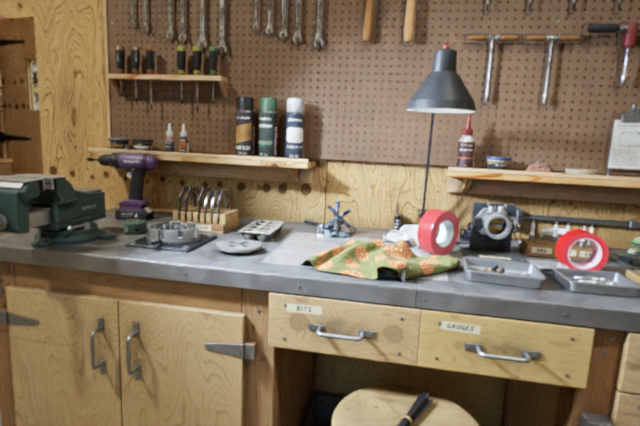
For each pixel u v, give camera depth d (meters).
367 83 1.538
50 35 1.769
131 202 1.574
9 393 1.292
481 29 1.442
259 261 1.148
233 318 1.090
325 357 1.689
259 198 1.706
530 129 1.460
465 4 1.440
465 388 1.602
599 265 1.148
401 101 1.525
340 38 1.532
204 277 1.089
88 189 1.348
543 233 1.427
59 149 1.841
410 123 1.531
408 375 1.636
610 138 1.405
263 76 1.604
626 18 1.360
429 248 1.242
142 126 1.726
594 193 1.458
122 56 1.650
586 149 1.438
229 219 1.474
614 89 1.396
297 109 1.512
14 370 1.248
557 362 0.956
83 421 1.229
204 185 1.741
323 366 1.696
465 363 0.995
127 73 1.704
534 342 0.959
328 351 1.055
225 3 1.589
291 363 1.318
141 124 1.725
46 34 1.771
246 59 1.606
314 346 1.060
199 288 1.119
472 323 0.978
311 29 1.546
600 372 0.962
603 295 1.002
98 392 1.204
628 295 0.992
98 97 1.770
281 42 1.573
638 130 1.386
